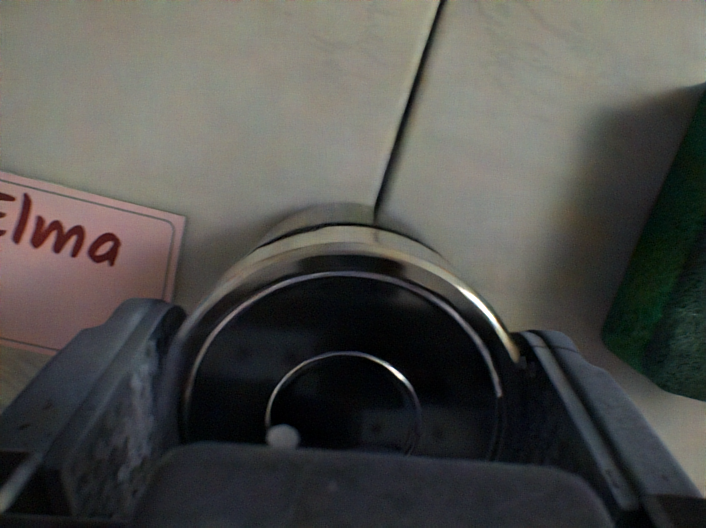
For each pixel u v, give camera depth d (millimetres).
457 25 142
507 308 164
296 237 92
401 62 144
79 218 152
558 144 150
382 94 146
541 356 92
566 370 88
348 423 91
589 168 152
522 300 163
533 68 145
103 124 147
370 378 89
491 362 88
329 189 153
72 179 151
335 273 83
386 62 144
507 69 145
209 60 143
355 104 147
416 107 148
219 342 87
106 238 154
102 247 154
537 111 148
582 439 75
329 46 143
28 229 153
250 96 146
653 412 174
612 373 170
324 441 92
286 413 90
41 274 156
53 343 162
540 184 153
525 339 99
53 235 153
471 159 151
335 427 91
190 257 158
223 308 84
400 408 91
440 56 144
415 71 146
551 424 83
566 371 88
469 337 87
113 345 82
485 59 144
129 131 148
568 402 81
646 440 74
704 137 139
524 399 90
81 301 159
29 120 147
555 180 153
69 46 142
